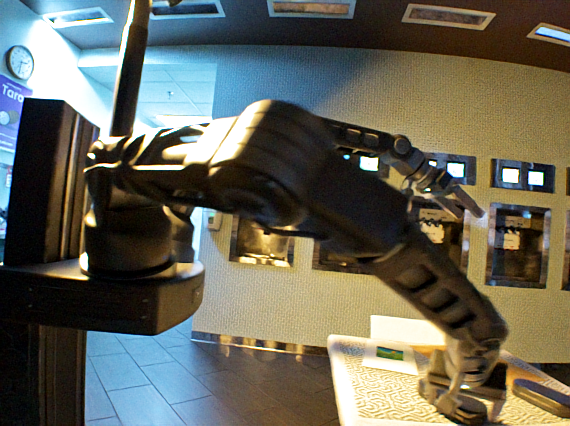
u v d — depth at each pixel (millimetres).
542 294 2719
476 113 2847
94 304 466
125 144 408
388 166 2887
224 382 2244
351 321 2903
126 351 2599
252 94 3084
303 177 255
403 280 330
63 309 460
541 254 2739
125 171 387
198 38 3047
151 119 5023
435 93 2895
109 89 3918
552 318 2697
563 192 2728
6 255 571
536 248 2819
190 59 3169
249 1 2464
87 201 745
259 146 249
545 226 2724
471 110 2853
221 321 3033
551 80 2770
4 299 450
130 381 2093
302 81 3036
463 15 2380
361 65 2980
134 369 2283
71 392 697
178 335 3141
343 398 623
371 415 554
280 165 245
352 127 779
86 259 521
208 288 3059
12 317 451
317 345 2928
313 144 263
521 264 3009
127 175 390
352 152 832
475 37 2554
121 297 471
